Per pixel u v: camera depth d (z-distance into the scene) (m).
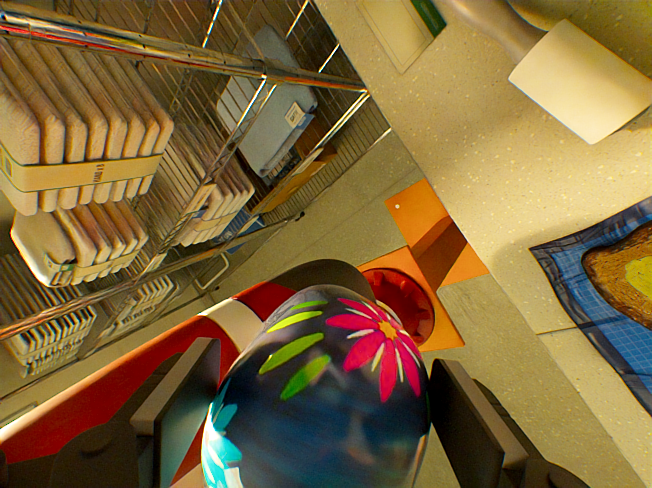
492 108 0.357
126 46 0.317
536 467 0.067
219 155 0.586
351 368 0.085
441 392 0.100
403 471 0.089
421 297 0.647
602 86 0.272
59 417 0.194
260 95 0.835
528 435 1.444
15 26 0.259
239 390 0.092
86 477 0.057
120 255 0.865
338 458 0.081
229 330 0.256
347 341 0.088
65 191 0.608
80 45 0.293
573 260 0.362
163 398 0.076
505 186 0.374
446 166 0.402
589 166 0.330
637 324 0.353
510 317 1.302
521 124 0.348
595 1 0.294
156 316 1.934
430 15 0.360
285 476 0.081
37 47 0.524
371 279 0.704
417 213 1.352
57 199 0.632
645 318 0.334
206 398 0.099
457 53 0.359
